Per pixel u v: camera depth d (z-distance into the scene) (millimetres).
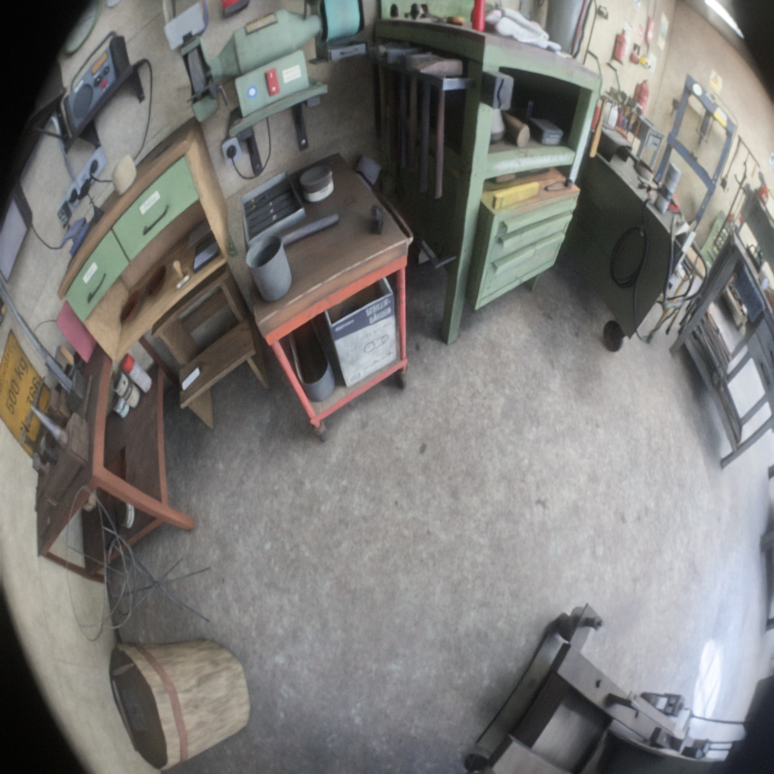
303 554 932
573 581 859
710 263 1568
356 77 834
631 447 1056
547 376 1210
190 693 422
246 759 551
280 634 807
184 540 909
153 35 240
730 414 851
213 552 905
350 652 798
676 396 1155
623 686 624
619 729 392
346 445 1098
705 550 767
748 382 1188
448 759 620
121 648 315
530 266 1079
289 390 1195
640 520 915
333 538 959
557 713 523
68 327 435
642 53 998
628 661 669
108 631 571
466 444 1095
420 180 774
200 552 898
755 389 1151
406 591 888
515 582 883
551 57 471
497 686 732
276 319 586
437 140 632
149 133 477
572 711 515
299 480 1041
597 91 601
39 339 363
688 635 608
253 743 595
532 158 748
